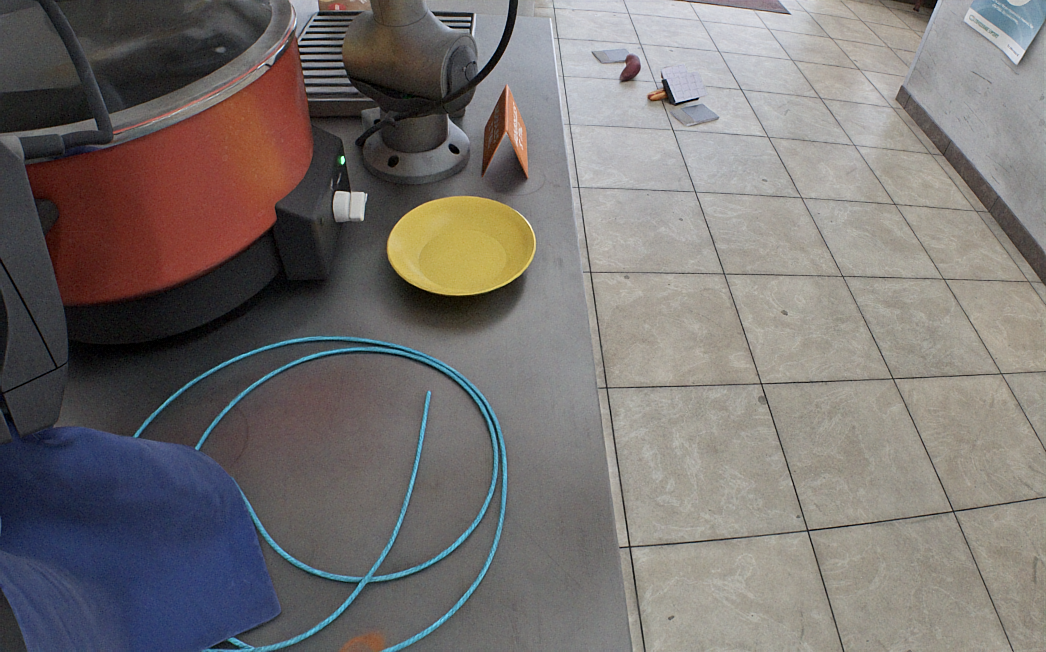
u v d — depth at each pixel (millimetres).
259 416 393
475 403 426
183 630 293
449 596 336
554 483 393
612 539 372
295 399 407
